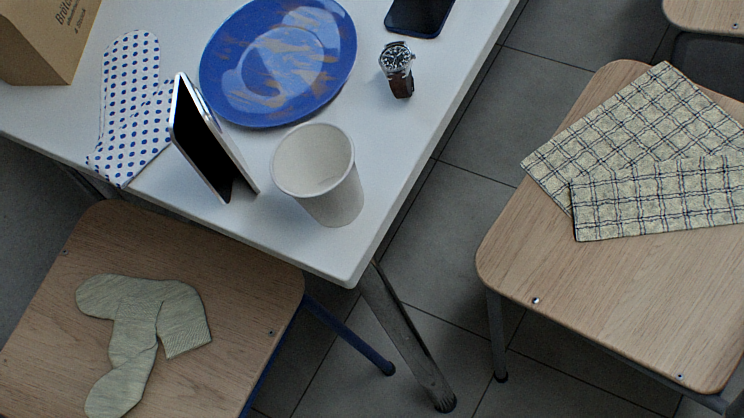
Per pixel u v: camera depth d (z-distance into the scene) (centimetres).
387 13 112.8
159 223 143.5
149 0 125.2
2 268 157.5
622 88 134.8
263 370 129.6
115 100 117.7
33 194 157.9
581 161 130.5
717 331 115.4
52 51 117.6
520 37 199.5
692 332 116.0
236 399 126.7
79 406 132.1
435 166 189.7
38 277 165.5
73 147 116.3
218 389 128.1
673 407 156.4
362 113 108.0
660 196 124.5
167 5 124.0
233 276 135.9
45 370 136.2
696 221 122.3
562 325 121.2
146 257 141.2
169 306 135.1
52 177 160.3
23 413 133.7
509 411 162.8
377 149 105.2
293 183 100.1
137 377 129.2
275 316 131.2
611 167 128.9
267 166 107.8
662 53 189.1
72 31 121.2
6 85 124.3
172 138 93.9
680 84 132.1
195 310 133.9
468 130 191.8
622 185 125.6
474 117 192.9
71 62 121.4
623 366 161.7
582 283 122.5
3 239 155.6
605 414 158.6
